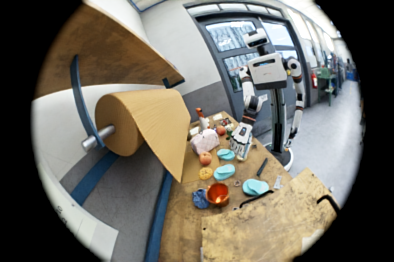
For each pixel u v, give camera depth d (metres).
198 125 1.155
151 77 0.489
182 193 0.385
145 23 0.800
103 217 0.073
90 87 0.181
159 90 0.350
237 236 0.071
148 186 0.329
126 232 0.094
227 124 0.844
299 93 0.453
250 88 0.616
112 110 0.132
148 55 0.244
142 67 0.306
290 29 0.721
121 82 0.308
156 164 0.465
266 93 1.399
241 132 0.357
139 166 0.342
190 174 0.495
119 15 0.255
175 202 0.342
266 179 0.278
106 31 0.057
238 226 0.091
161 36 0.942
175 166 0.218
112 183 0.180
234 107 1.491
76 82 0.057
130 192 0.227
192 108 1.355
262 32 0.348
